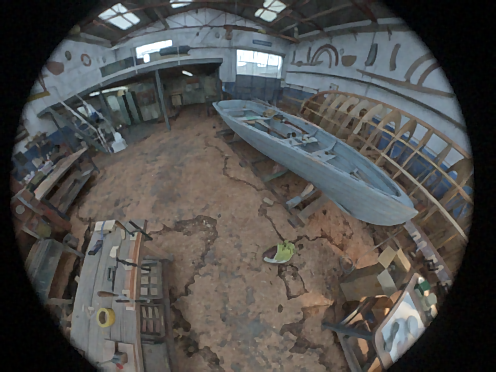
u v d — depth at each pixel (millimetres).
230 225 1683
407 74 1415
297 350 628
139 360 206
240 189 2151
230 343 711
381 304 585
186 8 3136
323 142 2009
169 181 2210
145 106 4808
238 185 2214
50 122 1439
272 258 1160
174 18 3463
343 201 1317
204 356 591
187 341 677
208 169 2488
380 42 1607
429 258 556
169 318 715
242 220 1746
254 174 2410
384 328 274
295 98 7819
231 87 7990
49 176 1032
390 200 737
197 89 7224
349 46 2768
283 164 1769
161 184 2146
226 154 2807
